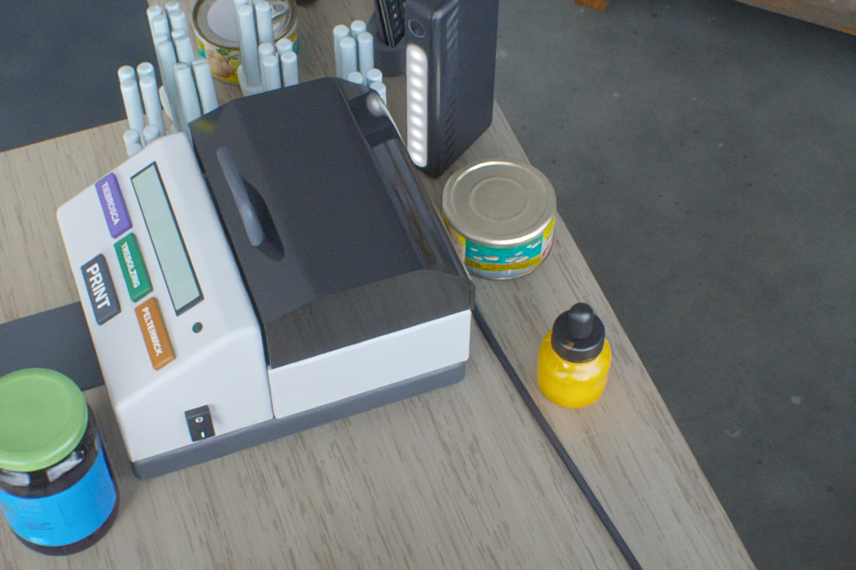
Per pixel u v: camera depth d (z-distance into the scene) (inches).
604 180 95.24
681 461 39.76
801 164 96.09
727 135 97.61
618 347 42.00
